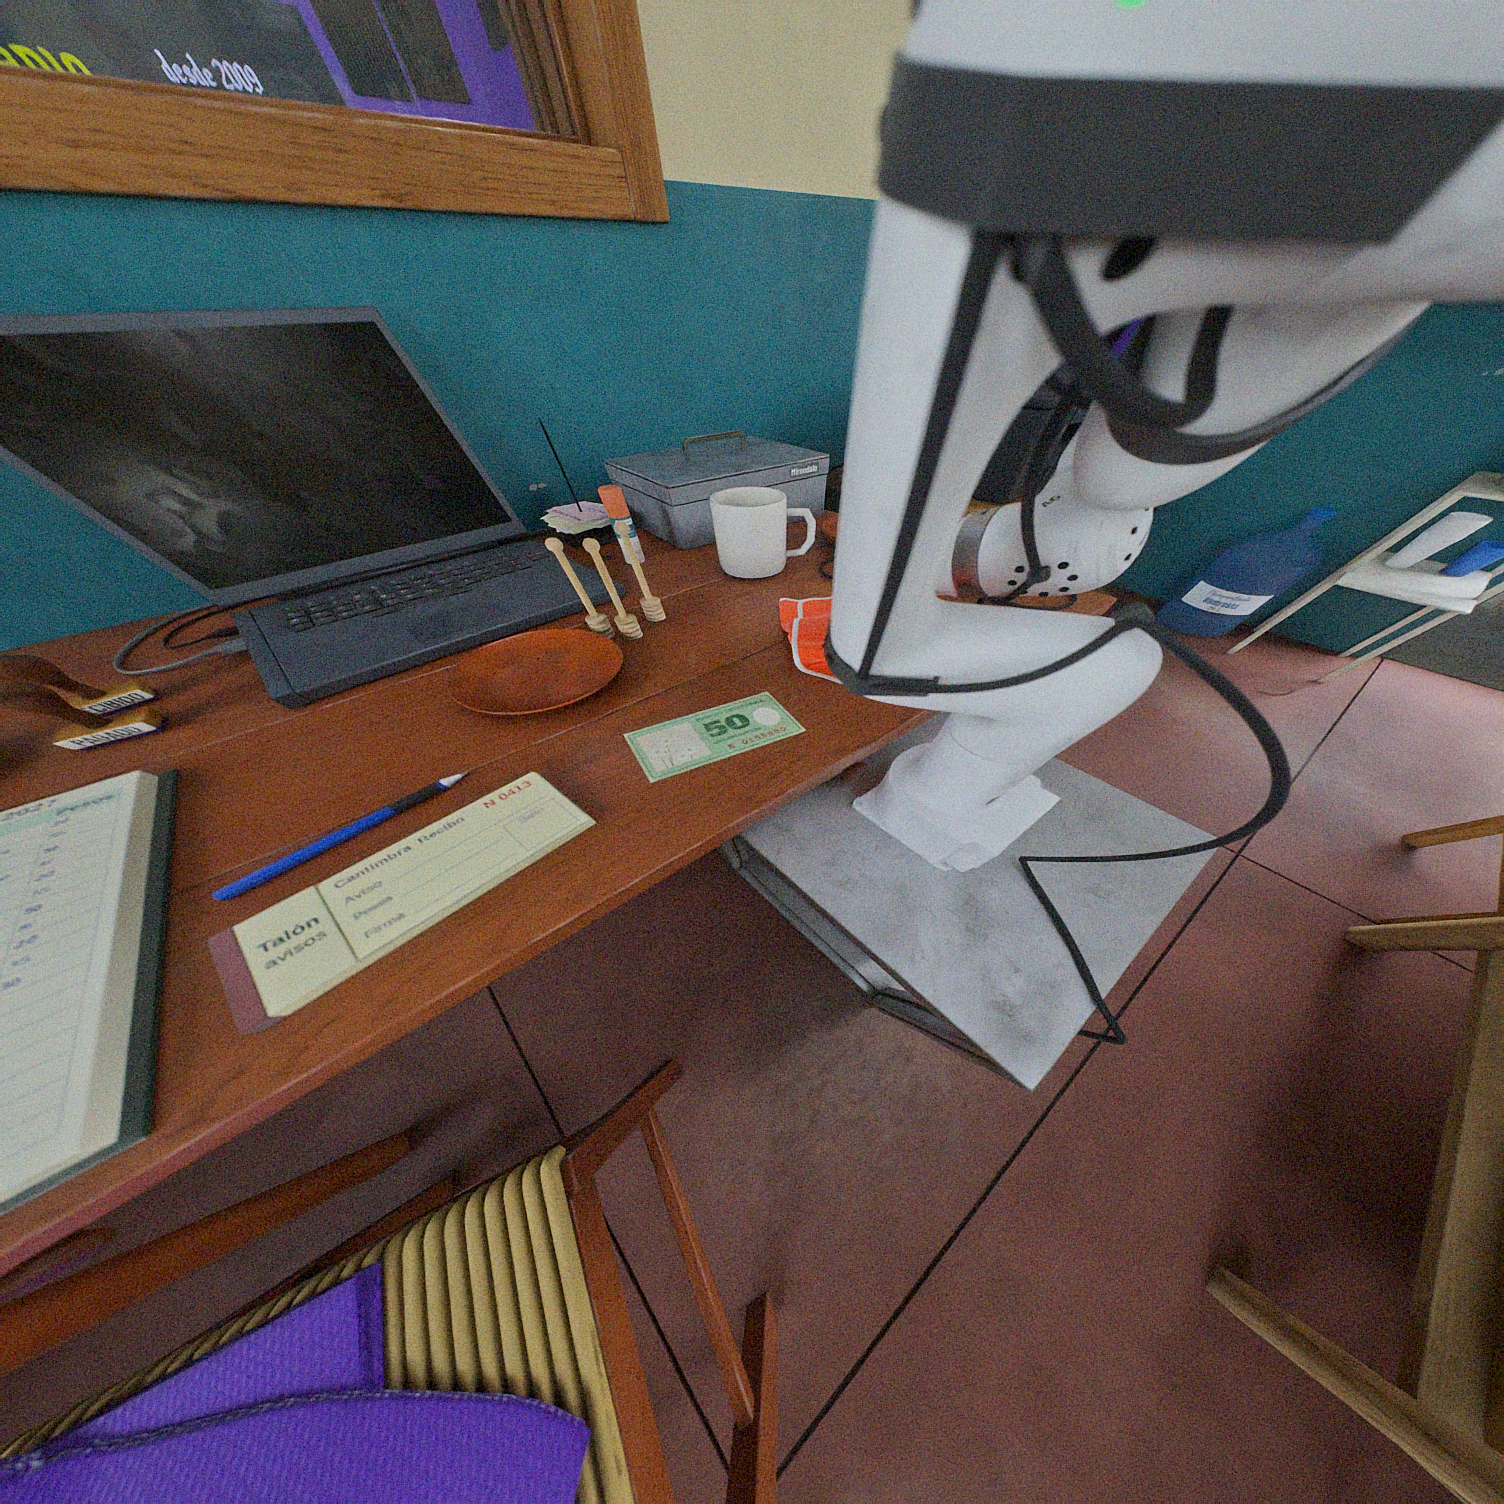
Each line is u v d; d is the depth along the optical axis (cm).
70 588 40.0
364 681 35.4
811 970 82.6
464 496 46.9
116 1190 15.8
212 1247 43.0
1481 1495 33.8
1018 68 5.9
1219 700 134.4
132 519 35.0
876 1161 64.3
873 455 11.7
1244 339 13.7
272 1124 68.2
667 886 94.7
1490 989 65.3
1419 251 7.1
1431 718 127.6
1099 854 40.1
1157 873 38.7
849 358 67.0
